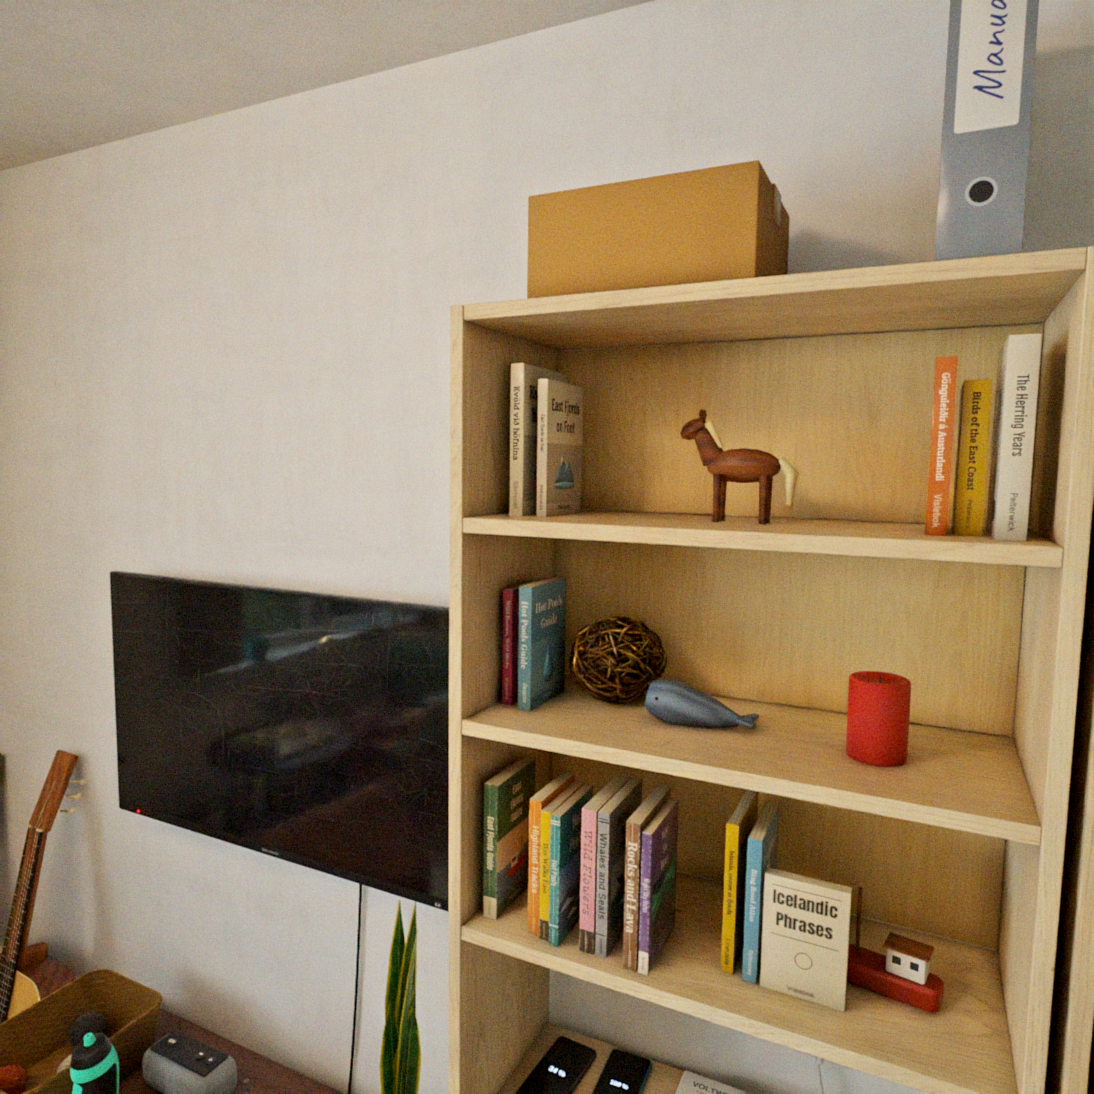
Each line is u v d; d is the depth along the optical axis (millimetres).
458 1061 1117
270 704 1562
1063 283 776
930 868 1089
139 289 1736
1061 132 972
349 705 1471
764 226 916
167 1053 1581
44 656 2004
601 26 1222
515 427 1081
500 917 1121
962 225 765
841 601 1112
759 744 992
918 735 1034
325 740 1505
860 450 1085
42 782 2053
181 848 1826
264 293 1575
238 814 1629
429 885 1421
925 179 1042
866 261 1082
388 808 1449
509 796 1129
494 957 1194
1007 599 1021
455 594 1055
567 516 1100
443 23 1252
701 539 900
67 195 1819
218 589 1602
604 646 1111
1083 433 729
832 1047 880
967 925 1074
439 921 1506
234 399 1635
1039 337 786
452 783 1082
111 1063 1424
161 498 1760
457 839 1086
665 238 929
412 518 1458
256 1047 1767
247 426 1625
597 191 963
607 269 965
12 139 1731
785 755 955
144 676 1727
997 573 1024
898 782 877
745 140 1140
